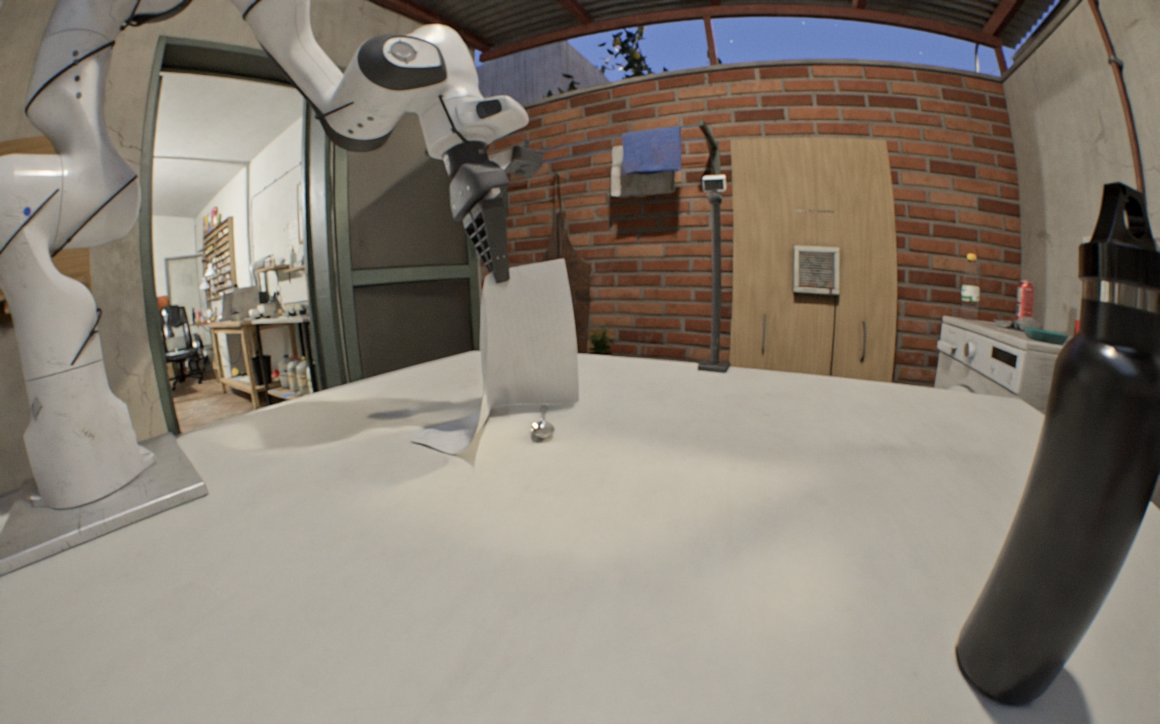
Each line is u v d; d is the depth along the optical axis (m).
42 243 0.201
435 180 2.005
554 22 1.960
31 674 0.077
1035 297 0.911
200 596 0.202
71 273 0.747
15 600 0.117
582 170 2.057
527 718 0.151
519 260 2.402
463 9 1.790
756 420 0.507
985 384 0.695
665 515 0.315
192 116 2.356
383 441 0.493
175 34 0.812
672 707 0.150
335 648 0.185
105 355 0.904
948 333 0.947
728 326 1.861
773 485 0.342
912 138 1.169
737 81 1.528
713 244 0.737
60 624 0.126
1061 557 0.072
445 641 0.198
